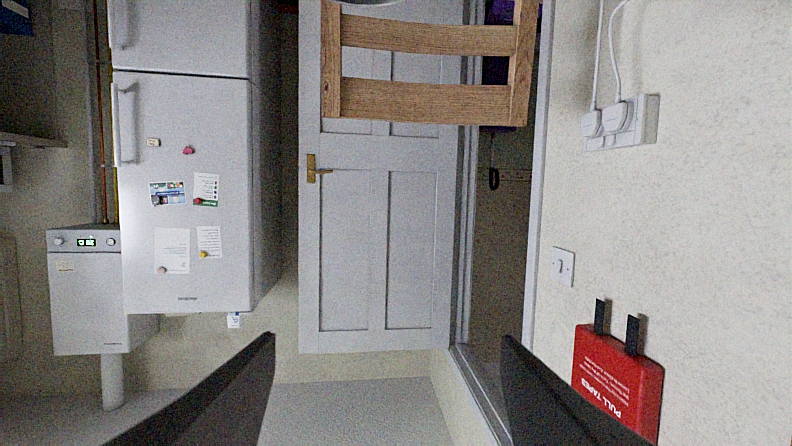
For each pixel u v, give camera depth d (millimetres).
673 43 535
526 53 617
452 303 1854
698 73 494
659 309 552
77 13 1856
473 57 1745
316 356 2216
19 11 1705
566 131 812
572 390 64
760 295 413
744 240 431
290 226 2117
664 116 549
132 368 2067
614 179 655
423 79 1690
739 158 438
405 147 1696
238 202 1466
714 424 463
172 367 2098
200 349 2111
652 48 574
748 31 431
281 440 1717
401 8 1631
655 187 563
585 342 671
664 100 549
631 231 612
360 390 2152
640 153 595
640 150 595
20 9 1710
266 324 2153
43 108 1857
